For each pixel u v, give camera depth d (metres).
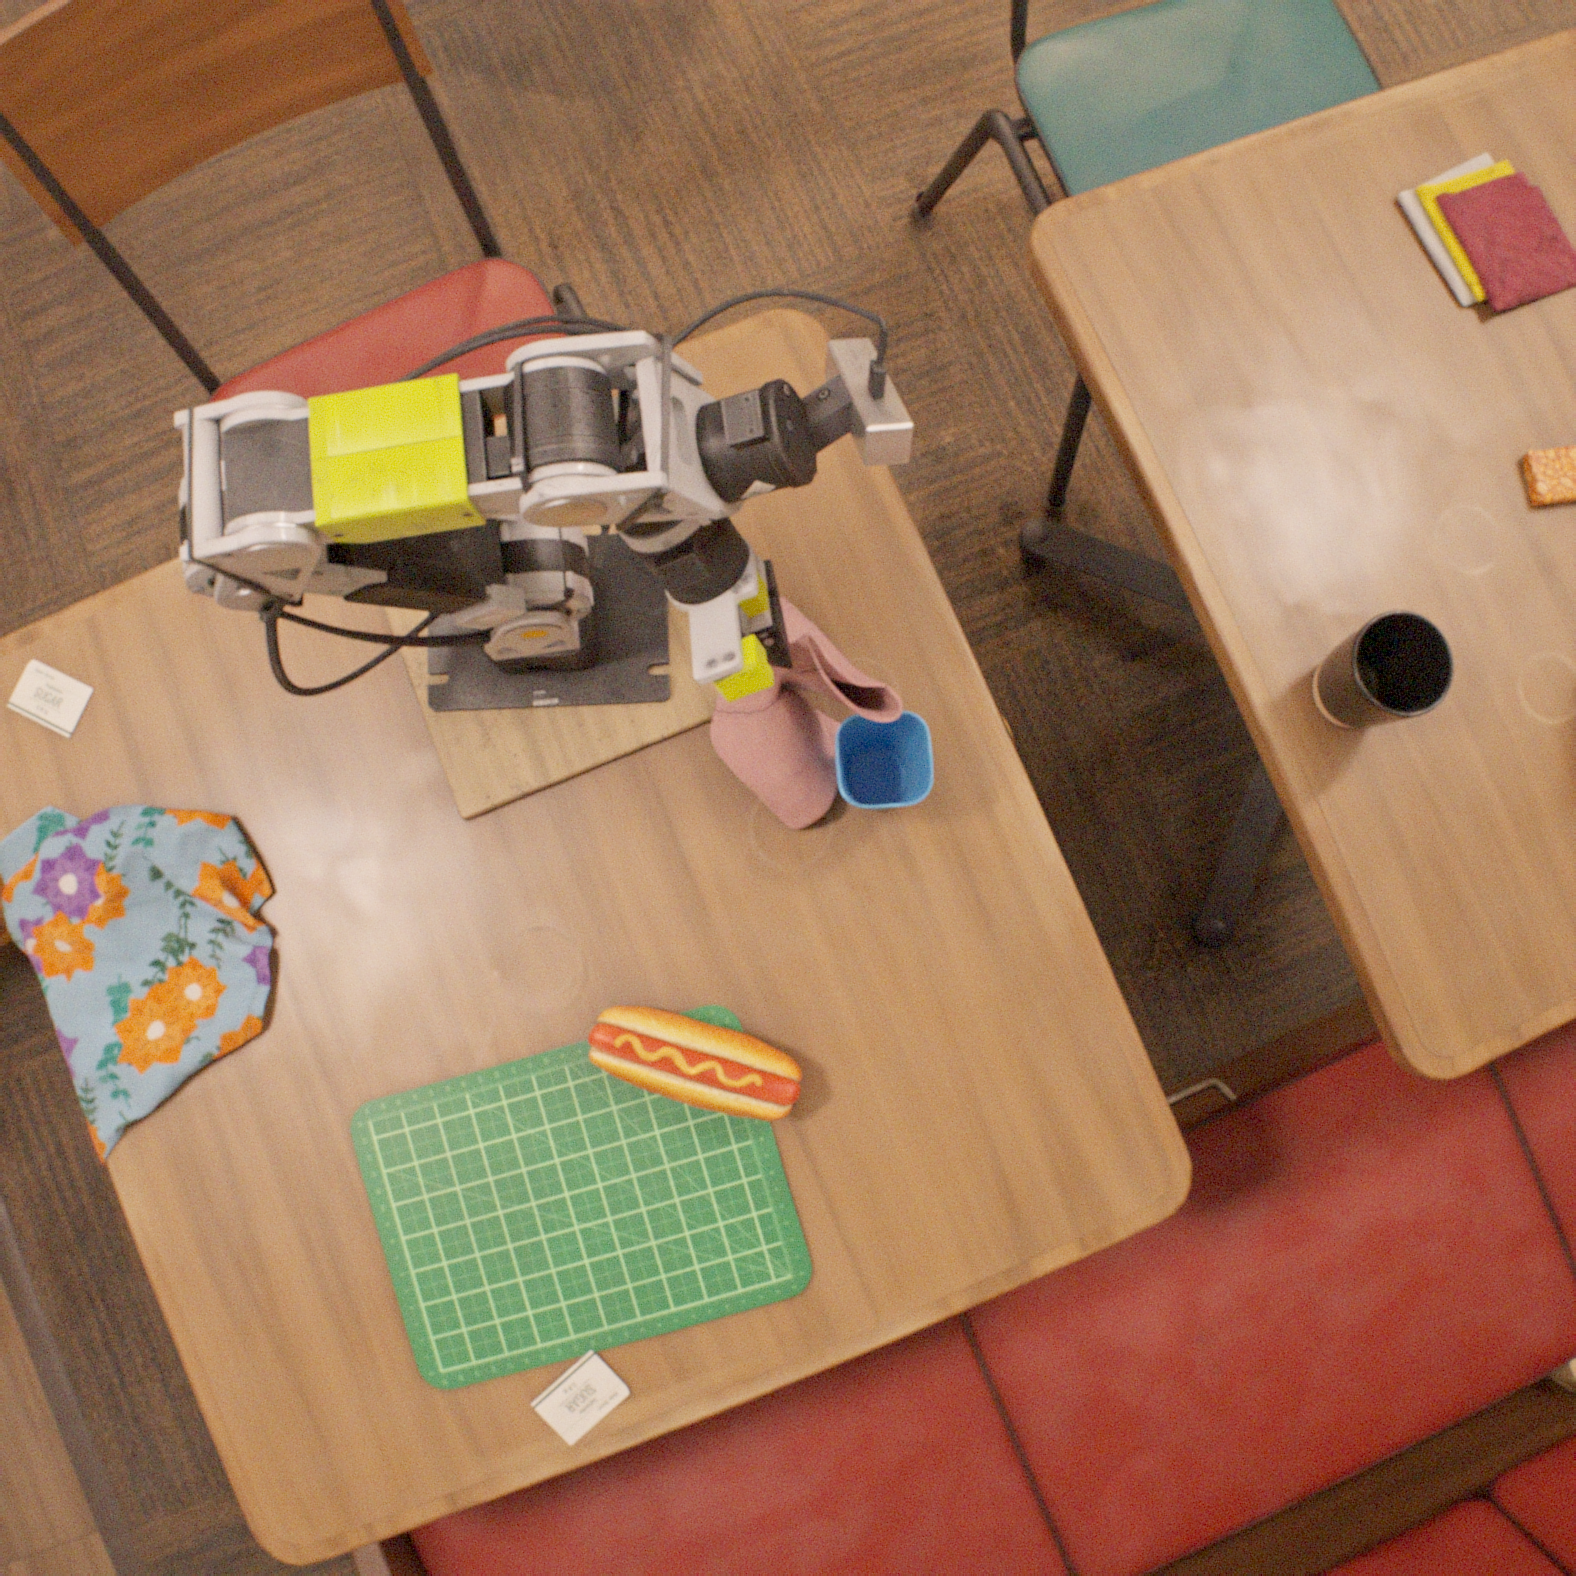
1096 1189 0.962
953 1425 1.215
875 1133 0.968
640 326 1.837
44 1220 1.683
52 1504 1.634
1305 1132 1.248
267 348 1.837
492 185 1.867
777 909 0.989
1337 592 1.018
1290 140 1.068
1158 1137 0.966
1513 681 1.009
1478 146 1.068
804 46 1.894
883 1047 0.976
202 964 0.981
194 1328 0.949
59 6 0.971
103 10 0.991
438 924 0.988
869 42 1.895
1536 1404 1.326
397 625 1.005
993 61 1.891
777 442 0.671
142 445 1.820
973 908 0.988
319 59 1.116
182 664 1.014
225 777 1.002
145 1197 0.962
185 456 0.643
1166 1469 1.203
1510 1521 1.097
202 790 1.001
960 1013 0.978
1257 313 1.048
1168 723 1.764
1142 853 1.742
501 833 0.996
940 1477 1.205
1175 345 1.044
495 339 0.740
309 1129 0.968
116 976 0.980
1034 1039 0.976
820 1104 0.970
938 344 1.832
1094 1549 1.201
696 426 0.689
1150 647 1.777
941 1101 0.970
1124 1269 1.228
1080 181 1.373
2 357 1.839
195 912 0.983
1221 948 1.726
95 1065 0.961
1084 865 1.741
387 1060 0.975
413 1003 0.980
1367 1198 1.232
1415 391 1.039
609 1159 0.962
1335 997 1.717
